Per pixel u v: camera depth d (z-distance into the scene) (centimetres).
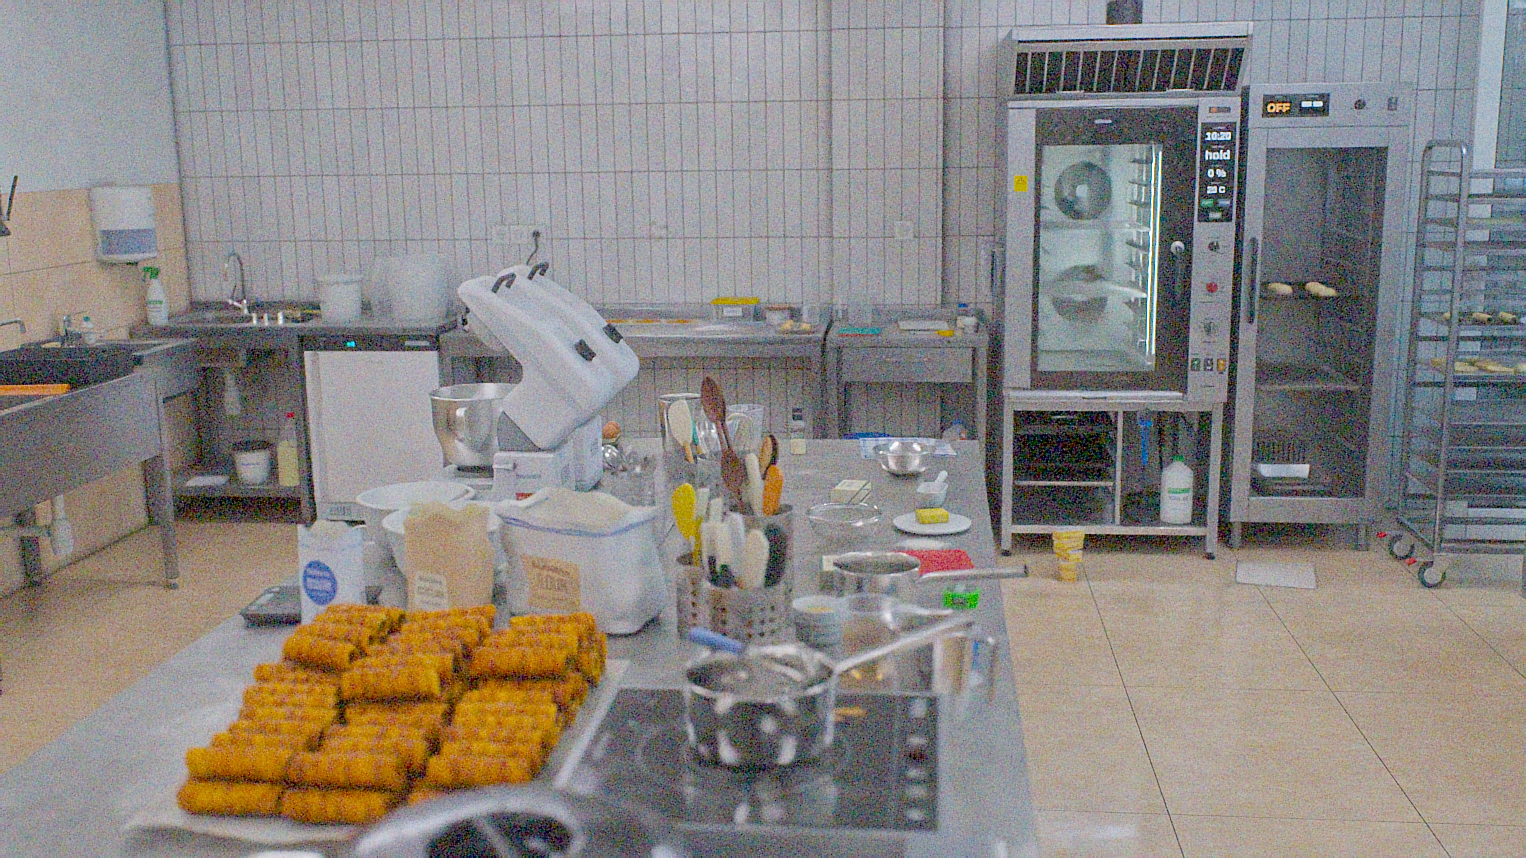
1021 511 634.9
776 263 691.3
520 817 138.0
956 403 694.9
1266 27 648.2
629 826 135.2
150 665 501.4
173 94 706.6
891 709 198.1
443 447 368.7
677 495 267.1
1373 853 358.9
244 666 248.3
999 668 242.1
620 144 688.3
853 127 668.6
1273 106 578.5
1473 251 538.5
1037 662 491.6
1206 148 569.1
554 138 691.1
